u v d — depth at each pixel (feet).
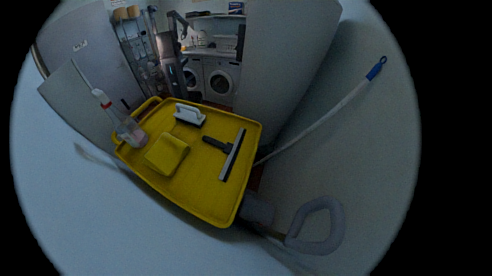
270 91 1.803
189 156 1.284
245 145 1.360
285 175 2.082
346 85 0.843
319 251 0.274
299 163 1.714
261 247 0.921
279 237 0.660
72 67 0.549
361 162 0.521
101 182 0.514
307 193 1.176
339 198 0.639
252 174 3.899
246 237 1.244
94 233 0.167
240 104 2.669
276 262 0.540
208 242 0.647
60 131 0.442
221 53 3.875
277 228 1.410
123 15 2.249
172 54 3.085
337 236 0.241
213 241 0.705
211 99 6.339
